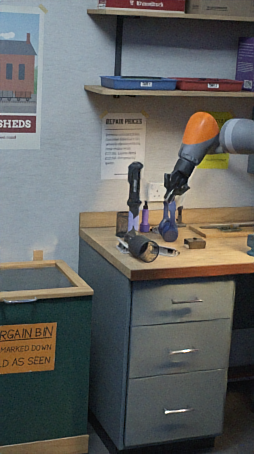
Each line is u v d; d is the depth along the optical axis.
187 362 3.301
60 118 3.545
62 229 3.674
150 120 3.691
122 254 3.293
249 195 3.963
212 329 3.304
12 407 3.219
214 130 3.200
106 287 3.378
